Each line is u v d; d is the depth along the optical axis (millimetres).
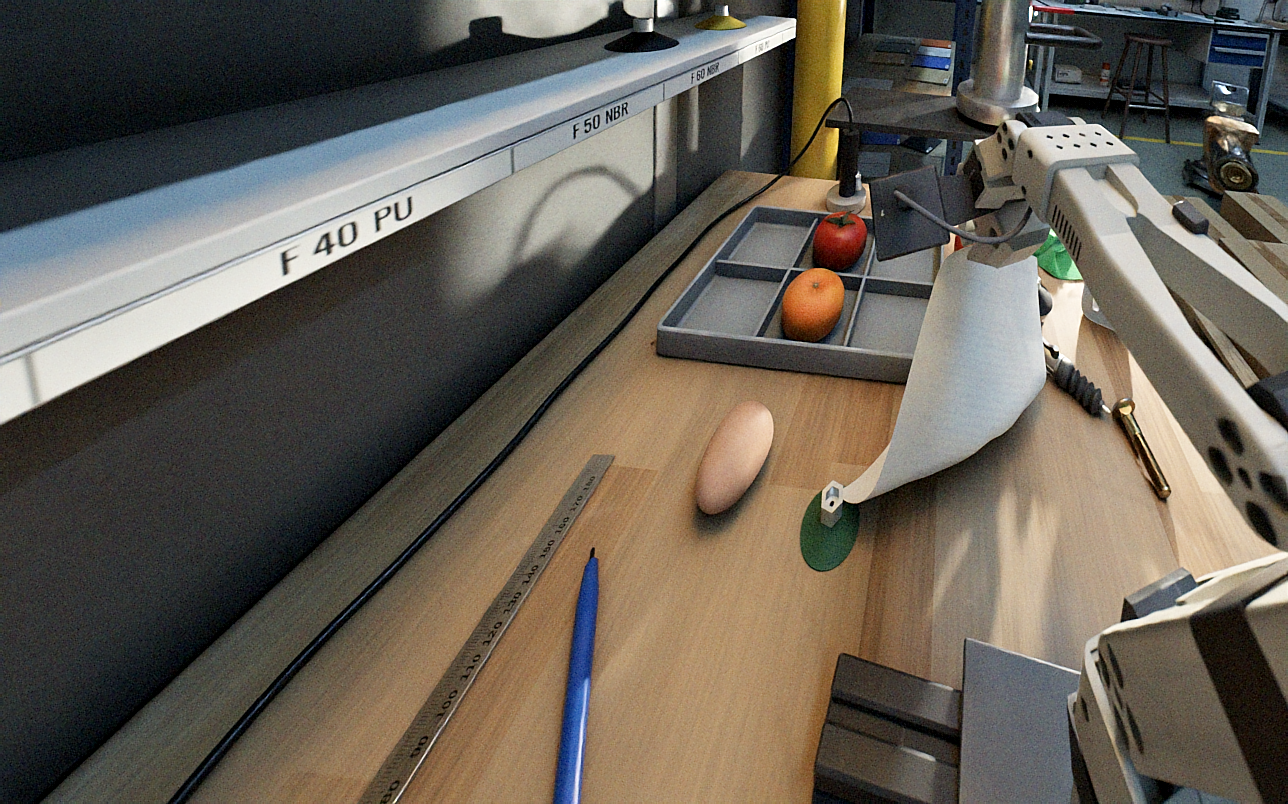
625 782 177
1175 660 105
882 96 783
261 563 225
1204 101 3122
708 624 220
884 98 773
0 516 159
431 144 188
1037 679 192
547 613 219
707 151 623
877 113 699
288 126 192
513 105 235
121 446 182
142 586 190
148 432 188
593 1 401
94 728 182
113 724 186
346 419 253
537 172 360
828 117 664
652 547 245
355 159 172
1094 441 322
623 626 217
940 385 285
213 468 206
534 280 367
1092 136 199
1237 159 1735
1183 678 103
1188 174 2257
